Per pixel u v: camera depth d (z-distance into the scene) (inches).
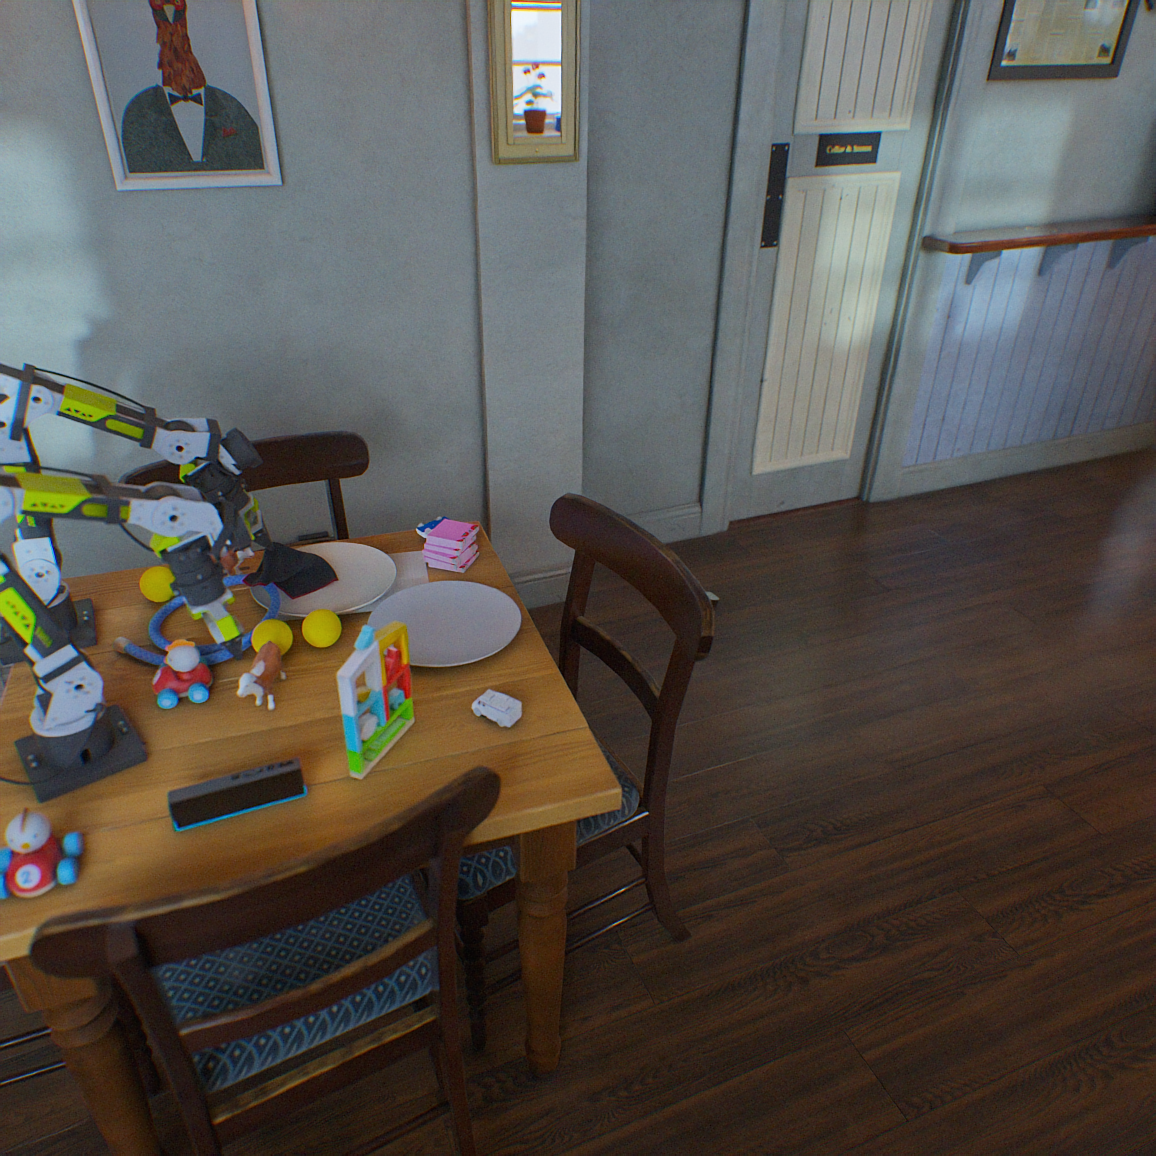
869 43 115.38
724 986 74.31
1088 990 74.63
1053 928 79.67
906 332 136.98
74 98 79.46
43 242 83.47
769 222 121.63
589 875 83.77
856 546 138.06
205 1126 47.38
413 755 53.39
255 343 94.52
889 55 117.18
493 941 77.64
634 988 74.04
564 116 93.59
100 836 47.89
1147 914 81.13
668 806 91.32
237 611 66.26
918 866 85.25
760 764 96.72
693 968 75.67
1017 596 126.34
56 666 48.96
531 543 118.11
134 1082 54.40
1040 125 129.26
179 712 56.50
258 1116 49.61
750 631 118.13
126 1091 53.86
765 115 112.43
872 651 114.67
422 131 91.13
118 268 86.67
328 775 51.90
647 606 122.95
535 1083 67.36
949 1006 73.15
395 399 103.12
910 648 115.34
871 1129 64.97
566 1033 70.69
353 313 96.87
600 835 65.43
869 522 144.88
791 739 100.21
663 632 117.68
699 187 113.96
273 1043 49.97
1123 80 131.10
